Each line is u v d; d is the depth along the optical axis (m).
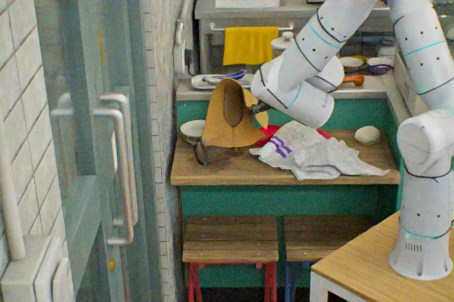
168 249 2.366
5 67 0.805
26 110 0.879
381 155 2.368
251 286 2.844
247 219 2.627
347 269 1.991
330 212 2.691
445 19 2.298
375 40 3.832
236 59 3.405
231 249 2.475
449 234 1.941
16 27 0.844
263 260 2.428
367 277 1.959
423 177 1.830
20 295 0.781
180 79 2.588
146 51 2.044
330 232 2.545
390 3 1.885
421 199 1.861
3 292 0.780
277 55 3.880
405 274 1.955
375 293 1.900
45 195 0.957
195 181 2.277
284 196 2.667
